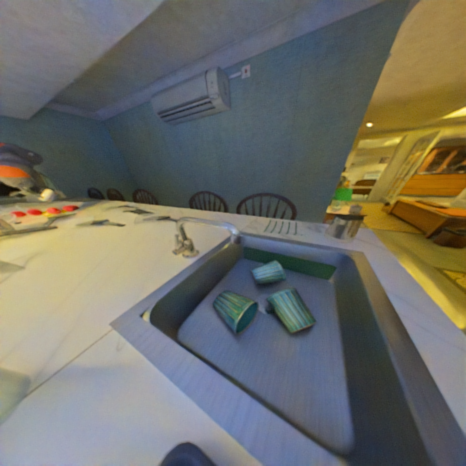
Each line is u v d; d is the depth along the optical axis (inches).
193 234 21.51
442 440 4.62
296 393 9.03
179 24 36.29
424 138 116.81
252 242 20.54
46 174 75.21
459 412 5.17
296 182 60.37
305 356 10.83
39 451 4.70
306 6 33.08
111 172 98.67
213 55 45.62
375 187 158.25
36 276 13.29
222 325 13.25
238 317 11.26
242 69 46.24
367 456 6.28
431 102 75.99
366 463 6.02
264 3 32.41
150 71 52.15
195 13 33.95
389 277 11.70
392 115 92.71
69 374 6.53
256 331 12.65
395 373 6.30
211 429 5.00
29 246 19.41
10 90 44.76
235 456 4.51
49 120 71.83
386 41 32.97
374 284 10.96
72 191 84.91
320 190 58.17
